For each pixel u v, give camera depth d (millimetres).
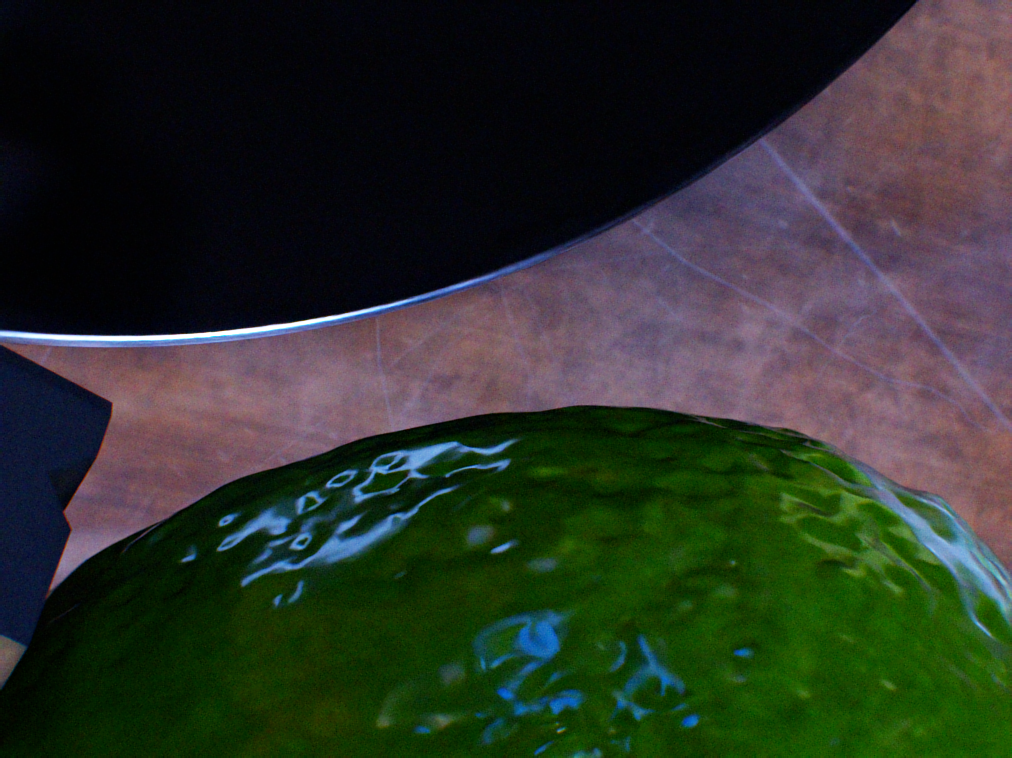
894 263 249
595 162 223
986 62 247
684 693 79
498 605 82
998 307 256
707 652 80
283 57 209
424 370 229
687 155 226
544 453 89
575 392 237
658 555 83
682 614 81
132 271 209
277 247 214
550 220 223
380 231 217
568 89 220
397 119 214
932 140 247
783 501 86
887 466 255
